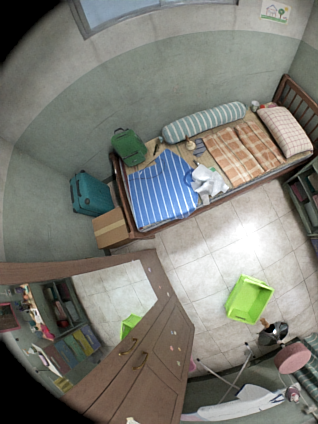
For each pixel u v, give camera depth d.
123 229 1.202
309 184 1.231
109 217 1.226
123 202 1.123
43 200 0.718
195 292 1.352
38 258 0.508
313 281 1.334
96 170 1.309
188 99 1.088
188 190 1.151
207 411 0.311
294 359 0.627
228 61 0.826
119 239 1.182
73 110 0.628
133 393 0.173
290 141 1.106
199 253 1.444
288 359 0.641
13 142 0.375
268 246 1.449
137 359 0.359
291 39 0.626
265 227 1.494
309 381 0.392
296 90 1.045
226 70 0.910
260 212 1.530
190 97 1.075
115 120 0.935
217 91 1.112
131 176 1.184
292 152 1.119
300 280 1.347
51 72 0.287
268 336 1.162
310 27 0.422
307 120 1.205
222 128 1.287
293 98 1.151
